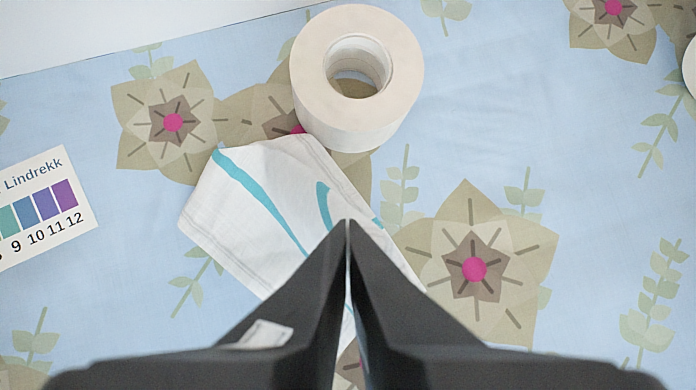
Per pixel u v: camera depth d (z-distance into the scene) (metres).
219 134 0.291
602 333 0.284
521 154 0.300
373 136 0.260
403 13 0.311
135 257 0.277
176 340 0.271
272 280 0.277
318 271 0.095
